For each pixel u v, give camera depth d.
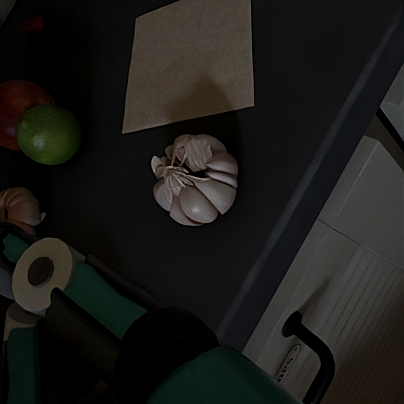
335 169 0.271
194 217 0.268
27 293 0.067
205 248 0.277
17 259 0.074
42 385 0.060
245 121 0.298
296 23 0.305
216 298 0.259
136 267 0.304
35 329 0.074
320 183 0.265
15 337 0.073
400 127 0.377
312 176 0.256
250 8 0.336
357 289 0.422
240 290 0.252
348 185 0.329
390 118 0.369
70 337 0.061
